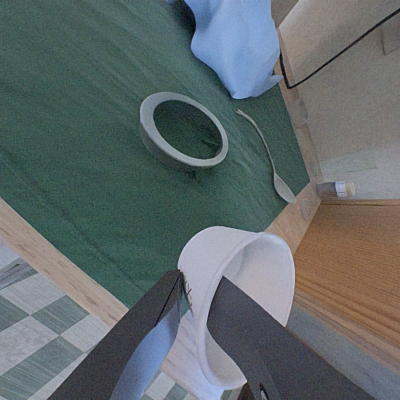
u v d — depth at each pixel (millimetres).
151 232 73
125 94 72
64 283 51
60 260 52
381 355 121
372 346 123
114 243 62
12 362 472
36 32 54
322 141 325
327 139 316
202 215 95
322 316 159
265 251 93
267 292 80
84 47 63
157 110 80
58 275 51
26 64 51
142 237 69
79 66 61
